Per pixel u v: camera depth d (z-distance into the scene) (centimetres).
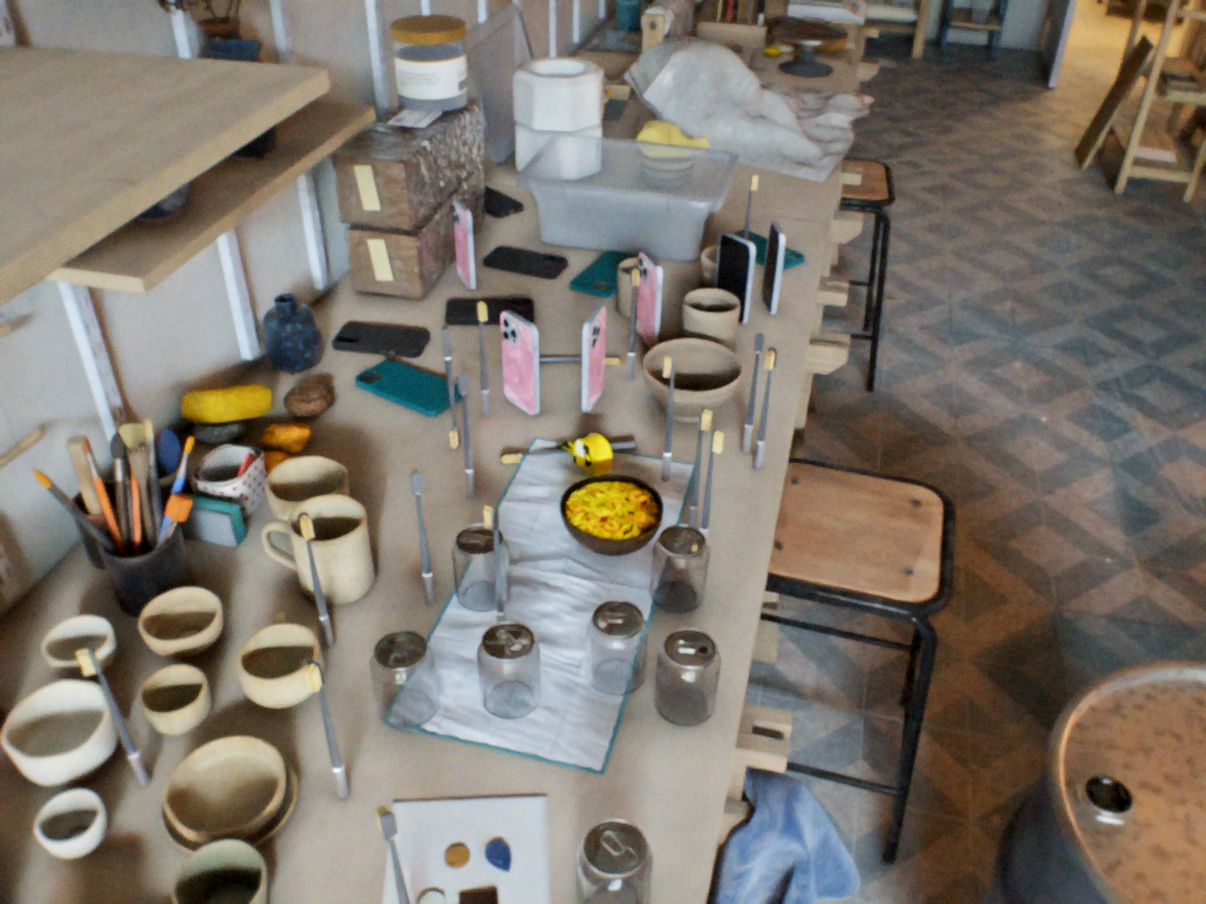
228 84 79.3
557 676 112.2
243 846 89.1
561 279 188.7
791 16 317.0
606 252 195.8
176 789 97.5
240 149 126.0
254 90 78.1
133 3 122.7
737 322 165.6
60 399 122.2
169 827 95.2
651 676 112.6
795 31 294.5
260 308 163.7
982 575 250.6
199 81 80.0
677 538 117.1
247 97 76.7
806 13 345.5
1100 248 405.9
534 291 184.8
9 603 119.0
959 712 216.2
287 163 126.8
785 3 322.2
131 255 105.5
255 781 99.3
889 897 181.9
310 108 144.0
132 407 136.0
